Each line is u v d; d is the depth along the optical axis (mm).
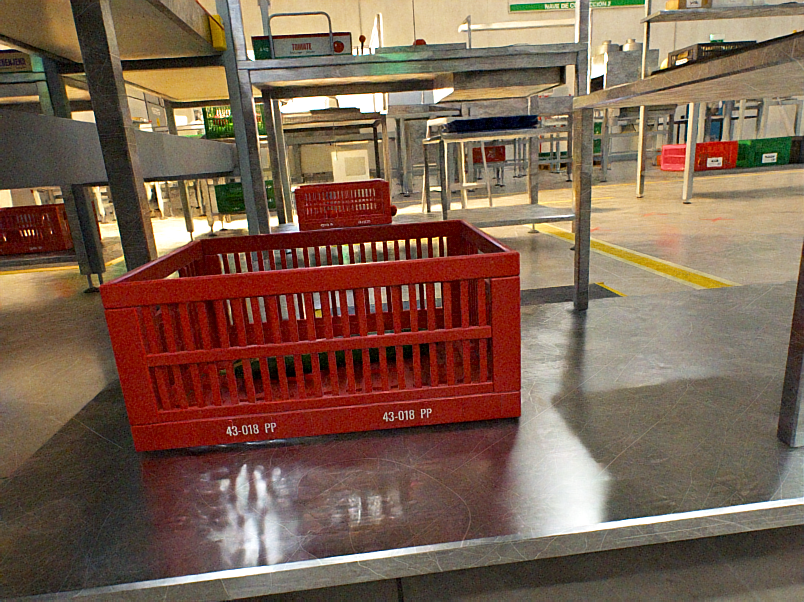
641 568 547
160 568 385
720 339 741
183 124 5427
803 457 461
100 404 671
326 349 523
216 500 459
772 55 457
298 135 5656
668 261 1904
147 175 1138
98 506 463
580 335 795
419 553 386
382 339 524
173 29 1583
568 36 11365
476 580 546
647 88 647
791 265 1726
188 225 3252
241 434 542
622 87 705
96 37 756
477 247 673
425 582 548
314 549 393
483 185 3542
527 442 516
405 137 6283
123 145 796
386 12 10898
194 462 522
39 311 1821
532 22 5726
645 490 433
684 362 673
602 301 958
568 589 527
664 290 1543
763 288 967
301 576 382
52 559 402
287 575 380
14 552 412
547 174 8541
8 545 421
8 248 2168
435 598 528
